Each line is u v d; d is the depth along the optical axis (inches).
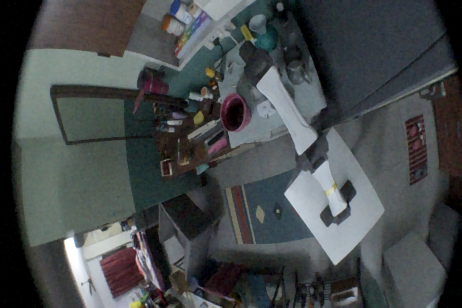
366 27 4.55
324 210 21.29
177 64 18.44
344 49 9.05
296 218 55.76
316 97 20.92
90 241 113.61
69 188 19.76
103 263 123.25
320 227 22.05
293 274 57.16
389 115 31.70
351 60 8.45
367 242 38.11
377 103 6.18
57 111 10.35
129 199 40.84
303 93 22.05
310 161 13.39
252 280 62.38
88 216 24.69
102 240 134.73
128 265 164.54
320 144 11.32
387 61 3.77
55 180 14.80
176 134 48.21
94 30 5.73
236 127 26.72
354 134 41.42
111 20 6.47
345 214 15.20
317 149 13.56
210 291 52.54
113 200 34.87
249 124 27.90
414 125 23.37
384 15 2.59
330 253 20.89
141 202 45.16
